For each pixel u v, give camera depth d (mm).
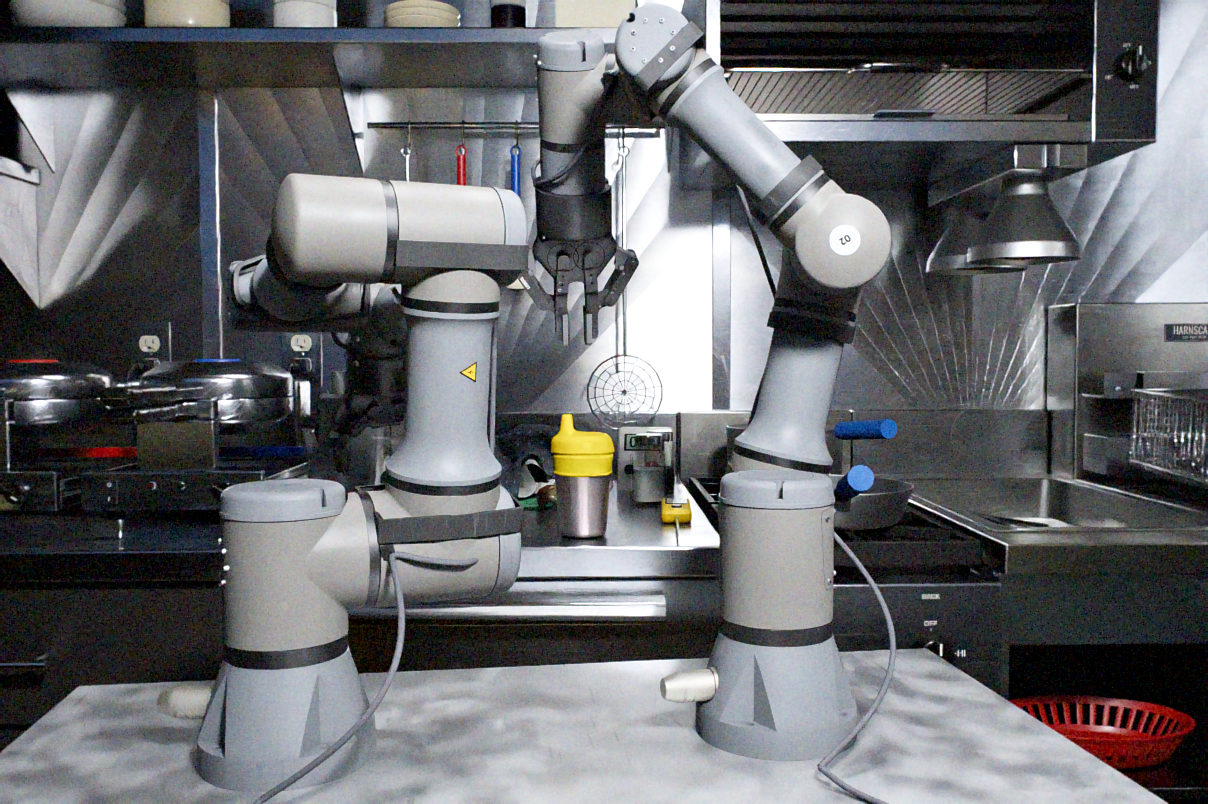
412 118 1747
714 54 1354
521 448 1516
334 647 747
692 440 1749
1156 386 1595
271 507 716
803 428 895
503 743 793
